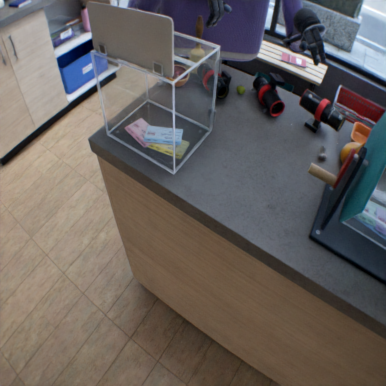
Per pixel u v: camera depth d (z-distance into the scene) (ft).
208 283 2.422
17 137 5.802
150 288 3.900
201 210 1.677
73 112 7.157
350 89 6.328
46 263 4.526
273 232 1.587
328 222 1.511
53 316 3.978
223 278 2.165
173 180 1.815
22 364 3.474
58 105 6.516
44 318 3.945
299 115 2.299
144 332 3.921
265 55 6.386
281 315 1.954
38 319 3.925
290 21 2.923
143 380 3.500
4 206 5.231
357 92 6.243
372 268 1.393
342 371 1.921
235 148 2.011
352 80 6.152
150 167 1.881
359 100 6.120
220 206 1.696
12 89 5.168
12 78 5.052
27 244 4.729
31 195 5.424
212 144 2.031
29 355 3.570
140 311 4.115
